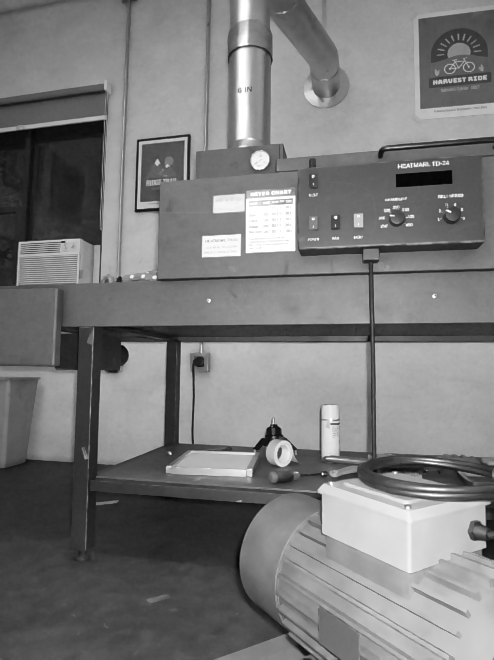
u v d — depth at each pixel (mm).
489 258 1114
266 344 2495
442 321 1144
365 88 2496
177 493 1264
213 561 1317
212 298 1279
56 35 2964
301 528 695
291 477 1303
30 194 2988
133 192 2745
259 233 1244
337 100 2516
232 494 1231
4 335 1373
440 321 1145
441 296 1150
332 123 2519
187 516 1721
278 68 2614
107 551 1378
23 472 2402
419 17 2463
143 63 2806
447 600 469
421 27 2456
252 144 1601
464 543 553
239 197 1265
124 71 2830
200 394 2551
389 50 2485
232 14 1692
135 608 1049
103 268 2746
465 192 1072
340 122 2510
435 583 505
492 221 1120
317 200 1146
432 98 2412
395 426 2318
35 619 994
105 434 2654
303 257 1213
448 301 1145
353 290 1198
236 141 1614
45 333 1343
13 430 2526
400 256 1160
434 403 2288
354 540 572
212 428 2521
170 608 1052
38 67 2972
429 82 2422
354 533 573
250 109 1610
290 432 2428
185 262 1283
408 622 488
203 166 1540
